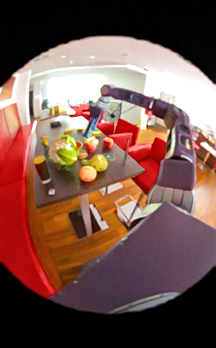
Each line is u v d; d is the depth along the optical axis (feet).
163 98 13.290
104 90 1.249
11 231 1.776
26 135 5.916
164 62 4.222
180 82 8.683
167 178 0.705
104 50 4.096
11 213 2.165
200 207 5.635
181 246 0.257
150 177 3.099
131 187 6.587
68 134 3.296
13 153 4.277
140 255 0.249
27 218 2.423
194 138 15.838
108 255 0.249
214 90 2.828
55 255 3.372
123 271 0.213
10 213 2.153
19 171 3.413
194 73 2.942
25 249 1.596
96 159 1.918
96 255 3.693
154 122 16.761
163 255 0.243
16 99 5.878
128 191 6.345
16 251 1.426
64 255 3.470
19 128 7.064
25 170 3.608
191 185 0.594
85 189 1.788
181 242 0.268
